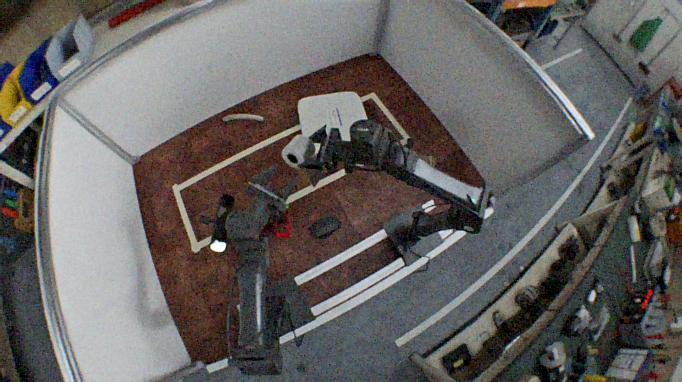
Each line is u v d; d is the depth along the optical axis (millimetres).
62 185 569
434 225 744
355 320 1512
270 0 832
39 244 395
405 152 549
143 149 1124
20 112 553
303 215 1034
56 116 607
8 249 783
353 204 1050
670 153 1038
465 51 837
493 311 1317
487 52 747
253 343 464
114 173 930
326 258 973
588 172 1889
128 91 822
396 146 595
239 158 1128
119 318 584
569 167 1907
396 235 966
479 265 1618
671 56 1507
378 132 552
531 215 1741
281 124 1192
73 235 549
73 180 633
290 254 978
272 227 1017
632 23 1986
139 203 1051
